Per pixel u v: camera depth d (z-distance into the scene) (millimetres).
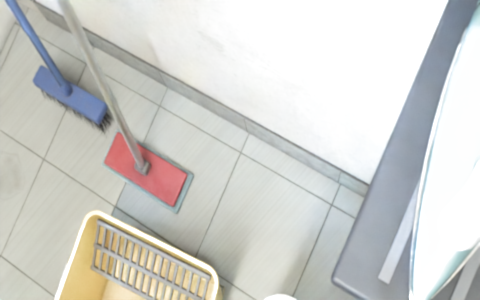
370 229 526
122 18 1292
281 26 869
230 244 1456
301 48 895
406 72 772
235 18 940
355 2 698
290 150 1398
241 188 1471
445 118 488
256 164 1470
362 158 1170
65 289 1304
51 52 1690
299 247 1409
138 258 1288
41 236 1605
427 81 533
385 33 719
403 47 723
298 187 1432
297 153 1385
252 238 1443
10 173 1664
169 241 1501
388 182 528
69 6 920
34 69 1696
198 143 1522
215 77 1271
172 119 1553
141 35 1320
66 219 1592
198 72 1312
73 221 1585
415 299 487
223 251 1458
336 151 1228
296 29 849
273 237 1430
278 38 911
